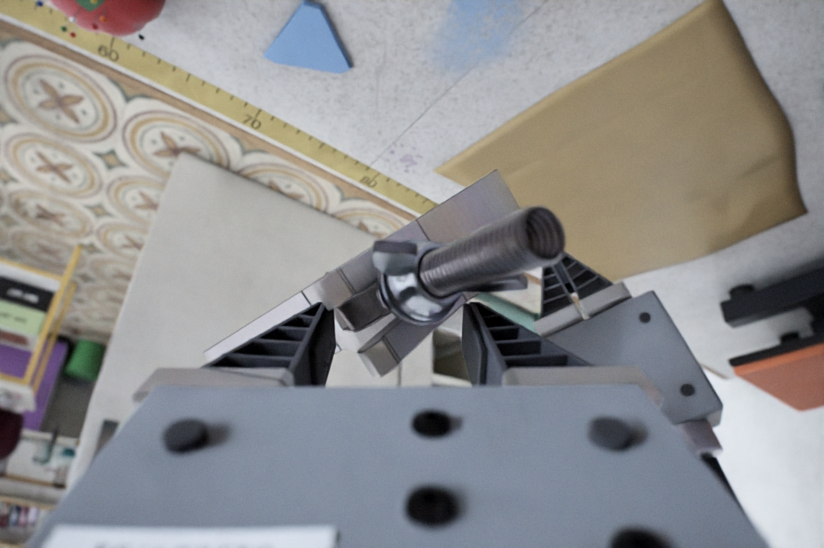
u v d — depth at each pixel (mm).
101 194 1778
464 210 138
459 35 255
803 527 669
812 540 648
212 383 85
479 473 55
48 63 1214
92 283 2503
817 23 221
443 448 59
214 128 1461
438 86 287
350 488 53
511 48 261
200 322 1371
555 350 110
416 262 110
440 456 58
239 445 59
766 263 451
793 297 442
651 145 318
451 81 283
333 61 268
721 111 285
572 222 406
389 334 119
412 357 1822
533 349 115
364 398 70
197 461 56
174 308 1337
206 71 280
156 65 275
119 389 1167
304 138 331
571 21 243
